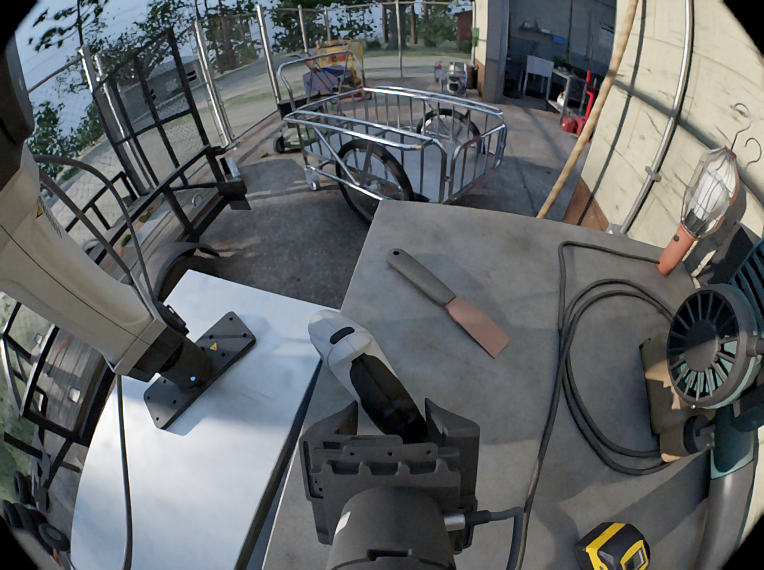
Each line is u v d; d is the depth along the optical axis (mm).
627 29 262
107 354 143
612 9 1904
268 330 350
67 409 528
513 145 2339
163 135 1104
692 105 207
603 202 684
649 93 341
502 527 164
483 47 2961
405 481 119
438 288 319
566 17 2619
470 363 274
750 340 65
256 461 243
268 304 377
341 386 269
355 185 1324
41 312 72
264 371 313
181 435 255
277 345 335
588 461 186
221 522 191
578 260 351
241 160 2526
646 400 207
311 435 142
